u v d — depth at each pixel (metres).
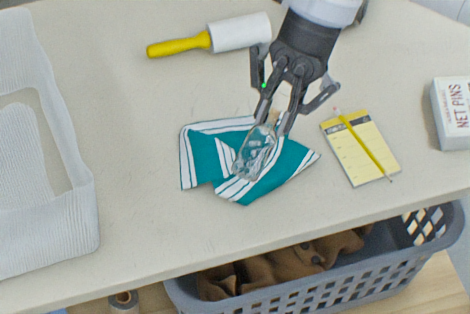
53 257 2.119
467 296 2.791
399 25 2.404
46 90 2.325
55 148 2.260
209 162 2.208
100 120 2.291
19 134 2.275
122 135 2.275
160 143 2.266
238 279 2.782
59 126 2.238
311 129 2.282
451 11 1.710
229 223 2.182
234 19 2.347
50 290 2.116
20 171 2.233
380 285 2.687
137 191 2.215
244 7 2.425
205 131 2.277
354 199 2.207
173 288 2.505
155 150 2.258
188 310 2.486
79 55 2.366
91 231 2.094
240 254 2.167
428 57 2.365
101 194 2.212
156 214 2.191
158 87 2.329
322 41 1.789
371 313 2.769
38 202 2.201
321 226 2.180
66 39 2.385
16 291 2.115
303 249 2.728
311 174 2.233
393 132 2.279
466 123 2.239
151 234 2.171
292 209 2.197
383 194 2.212
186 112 2.301
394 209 2.204
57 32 2.394
